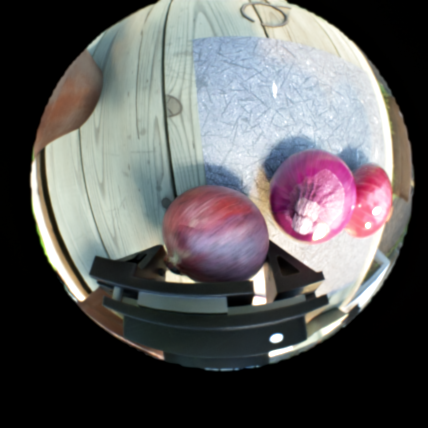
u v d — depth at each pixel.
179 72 0.139
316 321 0.207
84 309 0.070
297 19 0.123
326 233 0.107
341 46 0.131
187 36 0.130
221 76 0.142
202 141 0.153
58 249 0.191
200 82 0.142
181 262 0.102
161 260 0.115
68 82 0.059
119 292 0.065
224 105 0.148
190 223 0.098
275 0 0.107
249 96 0.147
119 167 0.154
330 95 0.148
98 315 0.080
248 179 0.162
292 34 0.131
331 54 0.136
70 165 0.149
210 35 0.131
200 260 0.093
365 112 0.153
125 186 0.158
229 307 0.065
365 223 0.111
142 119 0.147
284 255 0.108
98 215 0.163
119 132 0.147
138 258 0.102
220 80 0.142
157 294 0.066
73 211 0.160
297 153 0.130
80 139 0.148
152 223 0.167
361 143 0.161
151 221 0.167
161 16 0.117
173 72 0.139
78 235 0.167
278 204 0.124
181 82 0.142
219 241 0.093
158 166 0.156
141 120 0.147
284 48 0.136
